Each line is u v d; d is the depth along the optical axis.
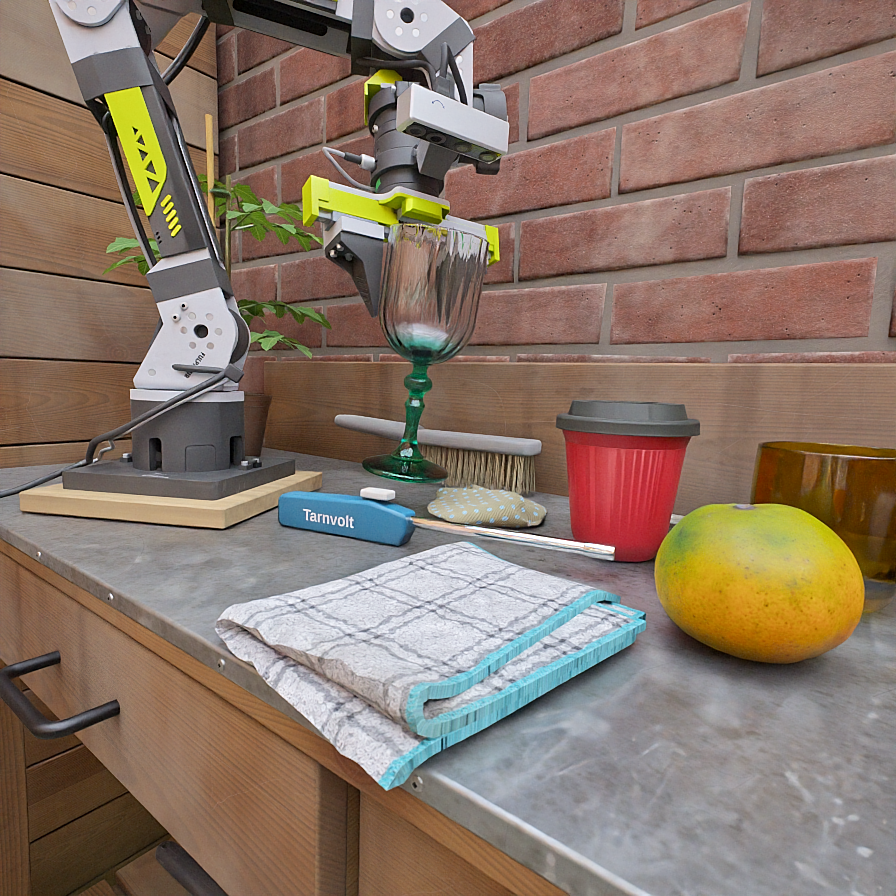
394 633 0.226
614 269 0.584
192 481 0.447
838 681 0.233
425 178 0.487
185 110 0.914
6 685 0.340
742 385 0.490
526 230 0.640
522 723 0.197
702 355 0.539
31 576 0.406
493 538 0.369
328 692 0.198
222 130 0.993
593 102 0.583
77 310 0.823
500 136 0.455
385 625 0.234
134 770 0.319
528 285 0.648
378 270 0.472
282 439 0.901
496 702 0.189
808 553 0.224
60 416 0.820
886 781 0.175
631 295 0.575
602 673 0.233
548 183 0.621
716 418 0.504
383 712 0.181
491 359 0.682
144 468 0.484
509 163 0.648
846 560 0.227
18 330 0.772
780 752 0.186
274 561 0.360
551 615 0.249
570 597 0.270
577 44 0.589
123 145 0.456
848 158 0.461
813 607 0.218
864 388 0.438
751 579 0.224
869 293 0.458
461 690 0.191
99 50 0.450
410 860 0.213
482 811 0.160
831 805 0.164
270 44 0.893
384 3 0.469
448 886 0.201
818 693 0.224
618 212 0.575
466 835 0.165
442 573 0.298
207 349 0.483
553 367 0.599
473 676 0.196
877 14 0.443
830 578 0.221
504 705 0.192
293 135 0.874
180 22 0.897
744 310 0.514
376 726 0.180
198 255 0.478
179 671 0.279
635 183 0.562
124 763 0.327
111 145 0.510
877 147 0.450
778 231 0.491
